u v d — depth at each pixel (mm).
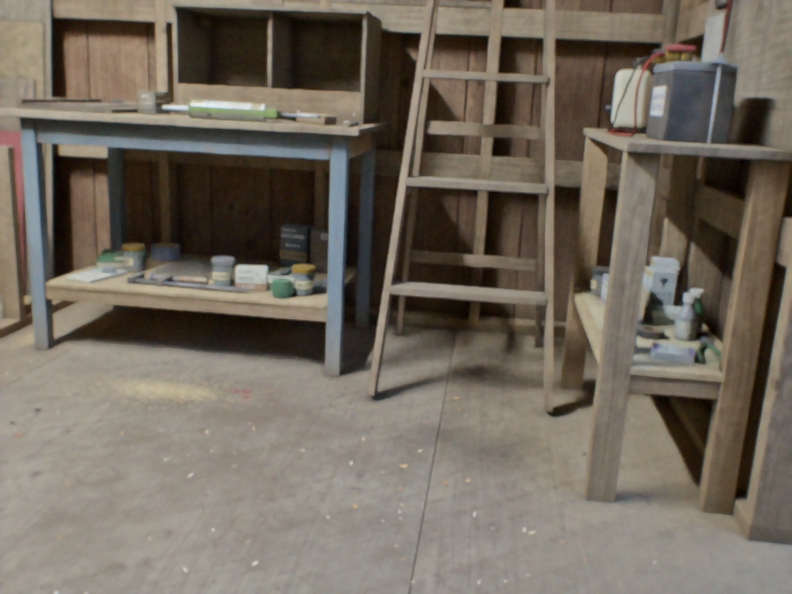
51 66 2888
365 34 2425
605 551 1543
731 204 1886
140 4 2832
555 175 2799
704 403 2246
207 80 2790
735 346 1616
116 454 1841
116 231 2954
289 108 2507
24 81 2875
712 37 2105
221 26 2775
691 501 1758
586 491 1733
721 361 1651
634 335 1636
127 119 2262
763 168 1527
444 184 2218
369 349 2691
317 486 1740
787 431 1544
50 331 2521
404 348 2721
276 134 2269
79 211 3144
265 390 2278
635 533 1614
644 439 2074
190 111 2259
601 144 2228
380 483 1767
